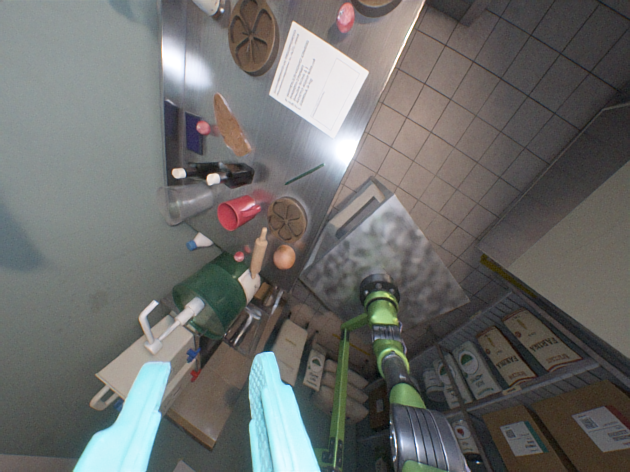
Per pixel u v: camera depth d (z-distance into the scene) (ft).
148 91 1.205
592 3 1.910
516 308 3.318
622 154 1.878
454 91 2.771
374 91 1.012
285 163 1.378
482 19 2.309
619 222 1.719
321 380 5.565
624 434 1.639
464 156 3.104
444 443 0.465
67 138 0.922
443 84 2.781
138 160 1.360
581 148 2.329
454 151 3.126
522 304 3.245
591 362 1.949
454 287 1.788
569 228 2.149
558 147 2.590
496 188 3.128
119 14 0.888
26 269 0.970
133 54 1.028
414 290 1.954
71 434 1.753
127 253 1.609
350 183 4.018
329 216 4.511
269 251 1.808
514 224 2.953
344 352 1.835
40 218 0.947
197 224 2.007
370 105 1.049
